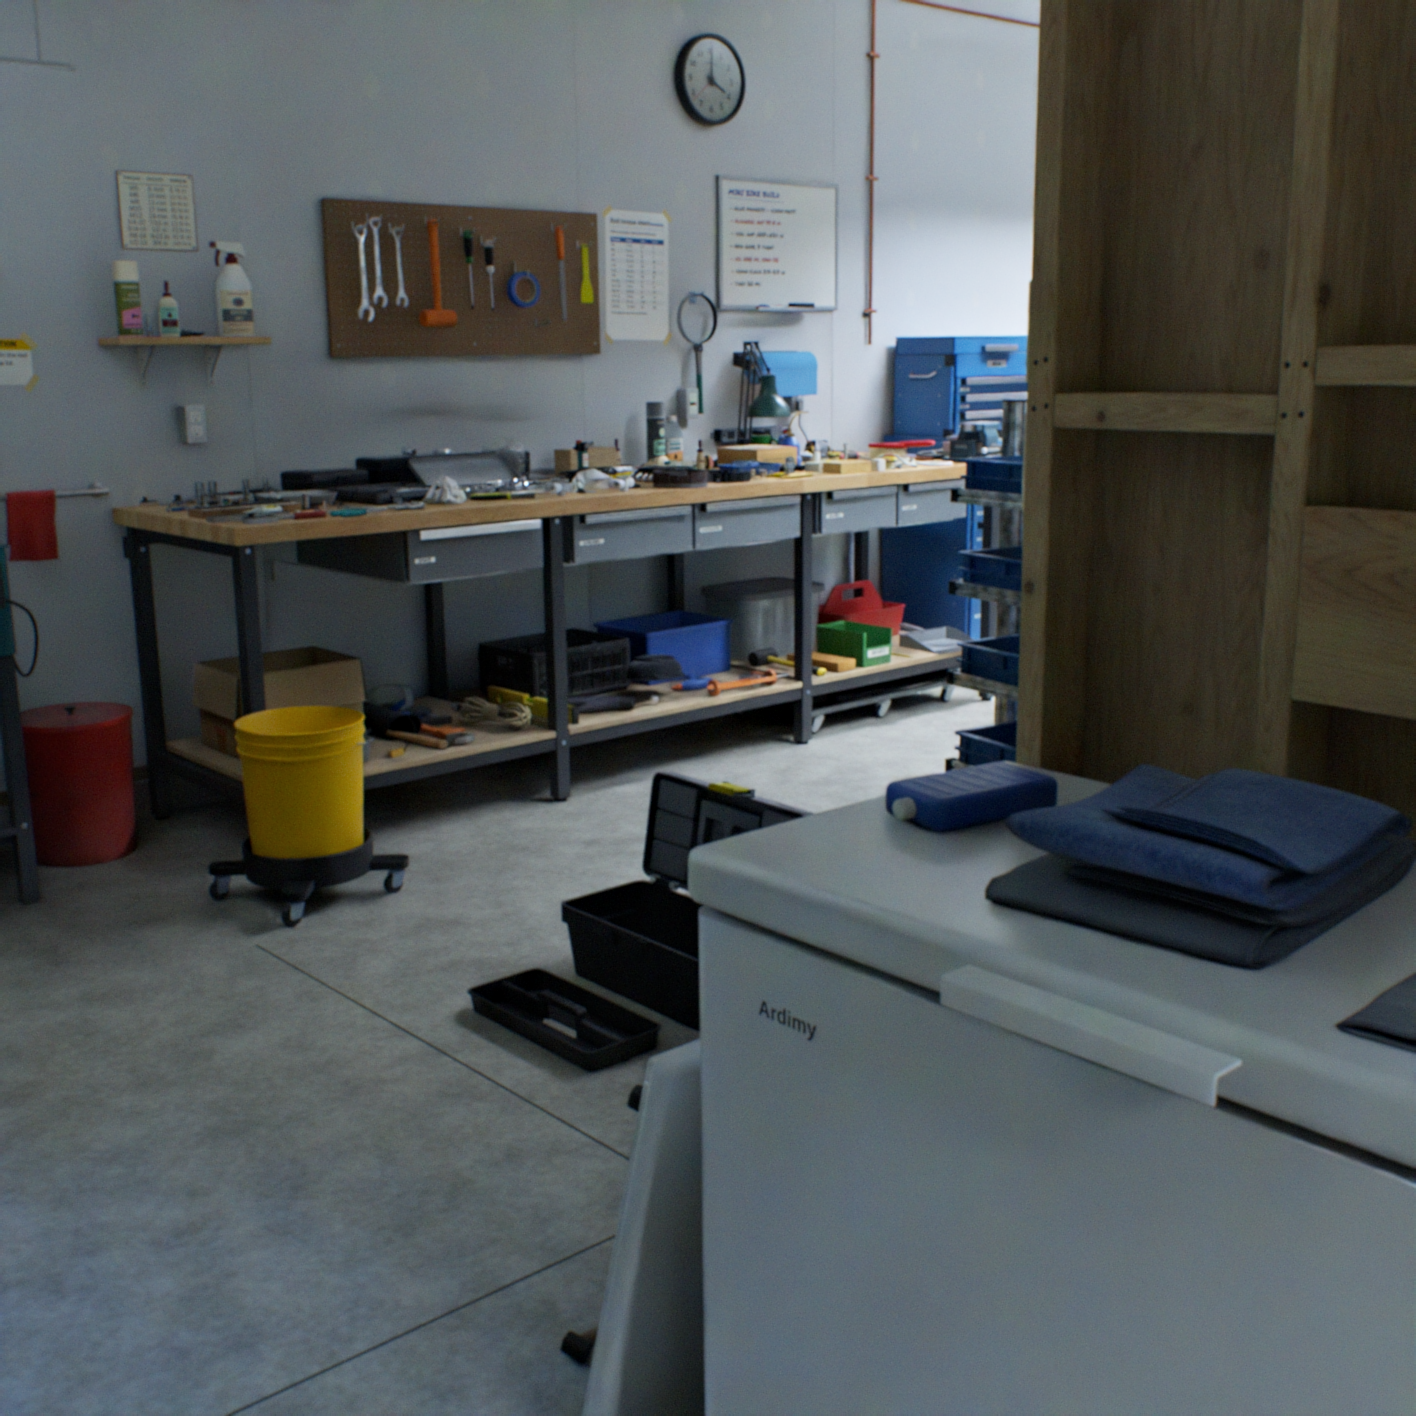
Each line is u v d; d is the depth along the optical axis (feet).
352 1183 8.548
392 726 15.658
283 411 15.715
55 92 13.871
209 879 13.522
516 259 17.123
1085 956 4.090
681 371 18.968
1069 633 6.326
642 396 18.640
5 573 12.408
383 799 15.879
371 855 13.018
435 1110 9.359
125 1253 7.907
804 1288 4.938
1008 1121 4.208
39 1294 7.570
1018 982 4.089
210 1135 9.091
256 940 12.103
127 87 14.264
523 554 14.872
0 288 13.821
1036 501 6.156
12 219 13.799
